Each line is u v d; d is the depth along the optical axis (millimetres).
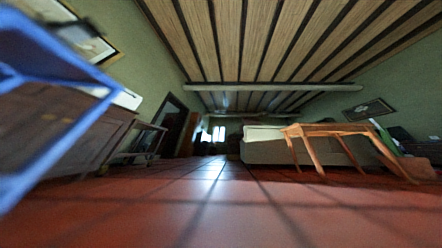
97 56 1024
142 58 1534
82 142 661
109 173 900
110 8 1130
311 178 843
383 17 1514
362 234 281
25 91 477
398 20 1522
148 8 1454
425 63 1753
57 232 271
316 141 1368
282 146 1350
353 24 1603
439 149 1444
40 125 515
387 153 849
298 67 2390
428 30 1666
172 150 2367
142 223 308
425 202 467
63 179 713
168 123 3016
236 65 2420
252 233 278
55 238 253
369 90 2470
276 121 5798
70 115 609
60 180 691
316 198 489
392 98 2111
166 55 2076
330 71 2555
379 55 2044
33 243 239
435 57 1667
